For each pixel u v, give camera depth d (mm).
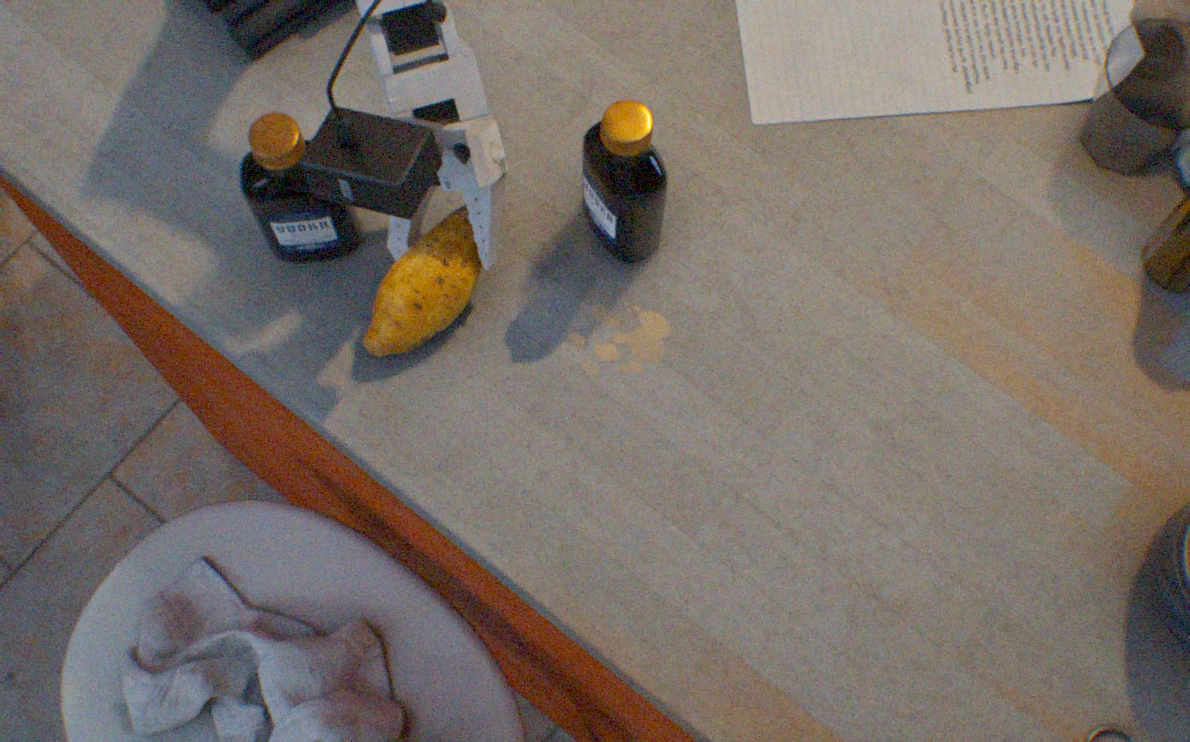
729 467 883
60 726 1709
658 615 849
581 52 992
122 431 1846
